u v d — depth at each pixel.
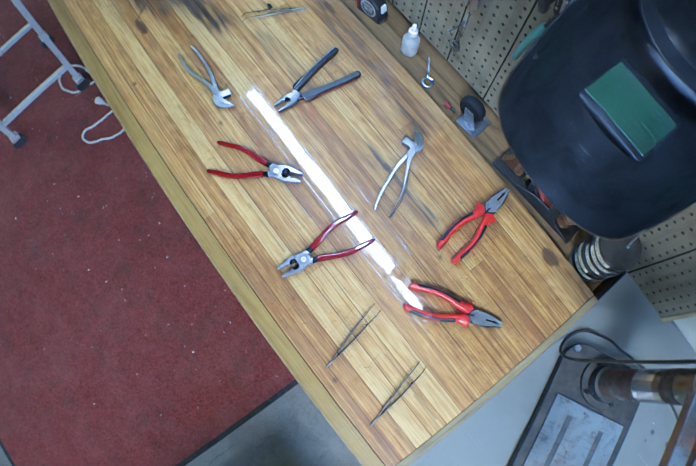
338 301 0.993
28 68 2.108
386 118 1.090
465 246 1.028
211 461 1.753
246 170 1.051
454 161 1.071
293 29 1.137
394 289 1.003
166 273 1.907
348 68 1.116
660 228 0.868
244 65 1.111
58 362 1.806
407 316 0.991
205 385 1.814
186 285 1.899
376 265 1.013
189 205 1.030
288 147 1.066
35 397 1.768
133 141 1.060
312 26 1.141
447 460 0.945
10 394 1.763
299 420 1.802
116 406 1.779
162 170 1.046
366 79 1.111
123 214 1.956
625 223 0.498
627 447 0.957
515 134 0.551
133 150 2.022
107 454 1.733
